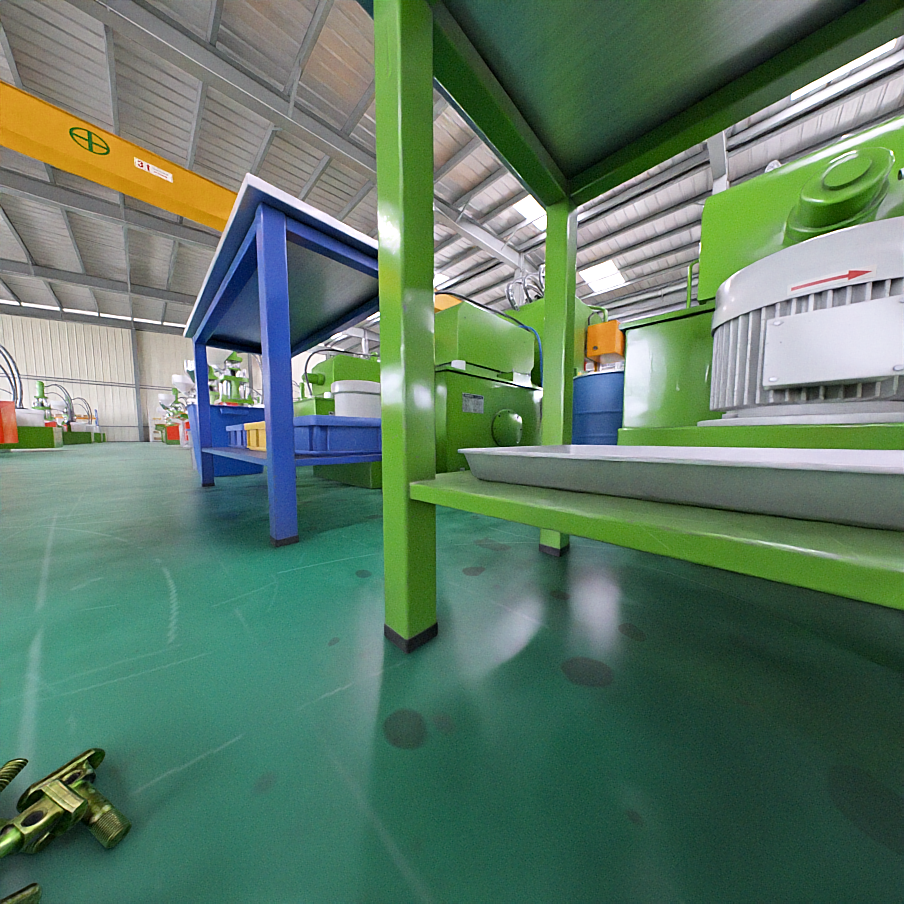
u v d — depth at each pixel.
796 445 0.420
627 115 0.391
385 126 0.271
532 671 0.272
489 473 0.287
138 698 0.244
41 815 0.153
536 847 0.155
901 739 0.210
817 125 6.123
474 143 6.069
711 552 0.133
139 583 0.436
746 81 0.344
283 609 0.370
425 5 0.270
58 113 3.874
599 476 0.216
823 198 0.644
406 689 0.252
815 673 0.269
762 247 0.816
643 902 0.137
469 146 6.156
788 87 0.336
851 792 0.179
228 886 0.142
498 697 0.244
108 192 6.911
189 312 13.931
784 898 0.138
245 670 0.273
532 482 0.257
